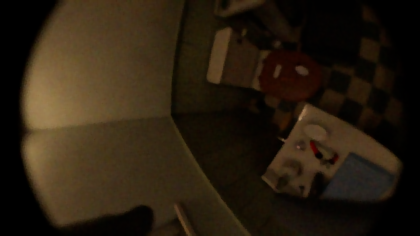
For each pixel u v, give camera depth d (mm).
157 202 253
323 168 248
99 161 285
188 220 220
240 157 522
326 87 641
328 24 359
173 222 261
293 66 553
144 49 483
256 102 1234
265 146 660
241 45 640
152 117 718
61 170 149
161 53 553
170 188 311
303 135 316
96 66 354
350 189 148
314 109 278
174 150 487
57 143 210
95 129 422
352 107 467
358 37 223
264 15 621
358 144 154
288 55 563
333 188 199
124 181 270
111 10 255
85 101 378
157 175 342
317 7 345
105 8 228
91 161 265
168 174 360
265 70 729
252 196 325
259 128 913
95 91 403
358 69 369
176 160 435
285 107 1004
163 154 445
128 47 423
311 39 504
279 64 630
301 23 662
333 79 575
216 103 1021
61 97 256
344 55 359
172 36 535
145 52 495
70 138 283
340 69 504
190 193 314
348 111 499
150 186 294
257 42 938
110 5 235
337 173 201
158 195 275
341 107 550
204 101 924
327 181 228
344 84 501
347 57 348
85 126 403
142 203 232
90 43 275
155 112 716
